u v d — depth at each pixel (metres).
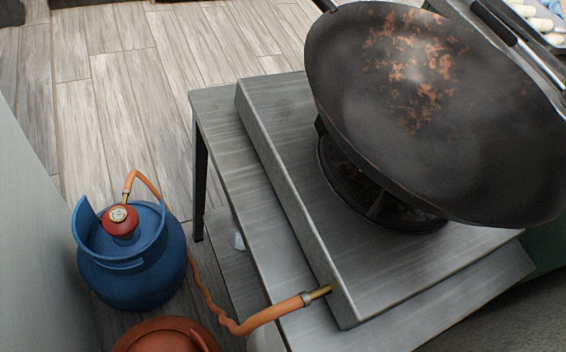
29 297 0.481
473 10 0.575
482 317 0.686
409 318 0.429
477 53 0.459
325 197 0.422
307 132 0.477
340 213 0.413
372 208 0.386
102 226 0.687
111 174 1.131
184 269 0.871
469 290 0.469
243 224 0.455
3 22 1.391
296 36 1.803
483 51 0.455
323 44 0.400
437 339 0.719
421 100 0.473
